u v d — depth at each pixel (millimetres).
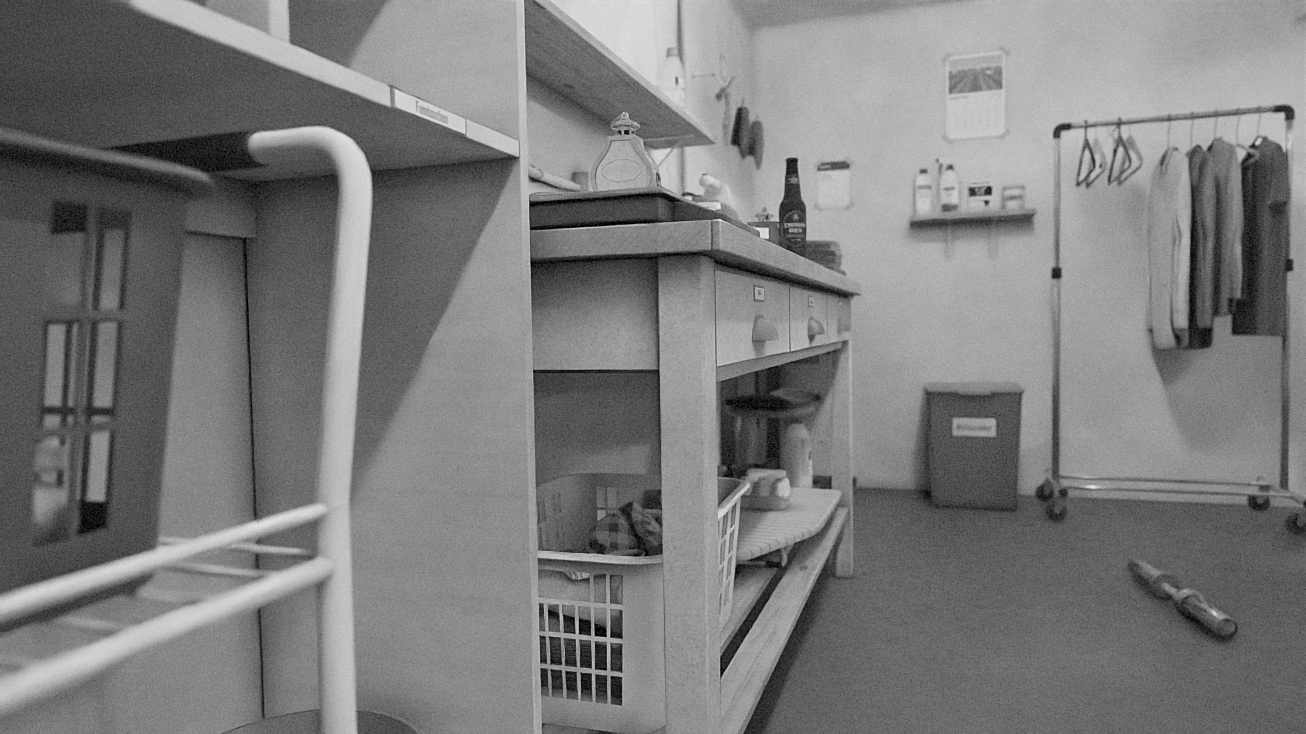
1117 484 3527
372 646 1031
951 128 3669
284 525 505
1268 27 3279
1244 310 3147
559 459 1956
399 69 979
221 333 1038
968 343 3689
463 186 959
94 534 449
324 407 550
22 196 399
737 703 1217
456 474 980
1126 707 1638
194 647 1000
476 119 949
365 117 744
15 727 807
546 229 1040
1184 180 2919
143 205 459
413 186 981
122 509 464
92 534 448
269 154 596
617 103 2033
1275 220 2893
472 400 969
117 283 906
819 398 2877
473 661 985
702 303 946
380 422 1012
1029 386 3617
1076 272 3540
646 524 1465
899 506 3450
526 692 964
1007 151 3604
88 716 876
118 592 466
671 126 2279
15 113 710
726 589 1524
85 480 537
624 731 1133
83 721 871
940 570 2557
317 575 527
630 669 1118
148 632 417
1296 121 3262
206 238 1019
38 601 367
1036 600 2270
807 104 3868
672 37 2793
